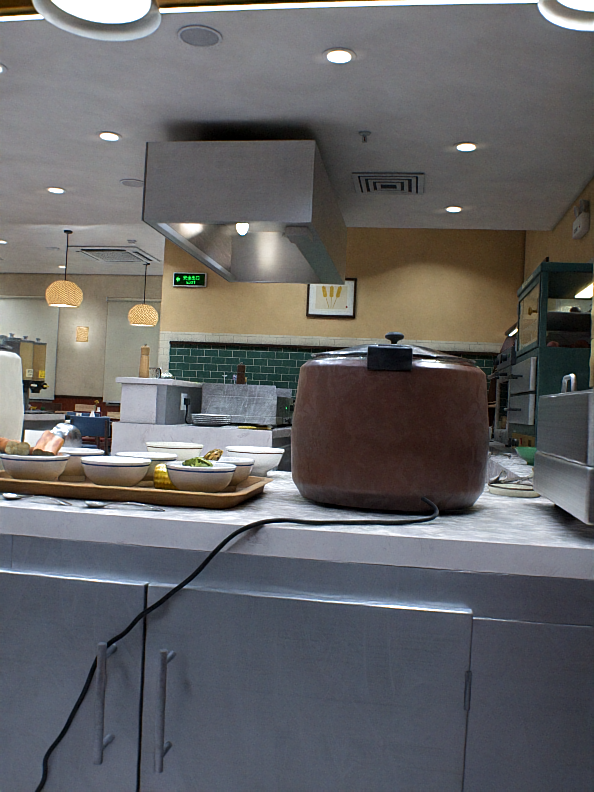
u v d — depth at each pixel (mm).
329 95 3546
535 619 954
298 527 1007
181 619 1001
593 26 1481
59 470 1244
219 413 4097
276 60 3205
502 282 7400
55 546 1052
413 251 7535
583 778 941
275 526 1008
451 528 1061
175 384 3793
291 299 7710
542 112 3604
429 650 952
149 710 1006
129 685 1010
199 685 996
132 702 1009
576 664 945
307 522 1023
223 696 991
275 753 979
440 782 947
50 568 1052
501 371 3922
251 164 3843
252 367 7746
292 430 1295
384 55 3109
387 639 960
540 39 2896
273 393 4055
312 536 998
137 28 1609
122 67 3334
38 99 3735
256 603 986
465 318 7448
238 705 988
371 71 3266
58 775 1023
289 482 1601
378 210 5570
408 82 3358
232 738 988
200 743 994
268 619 984
